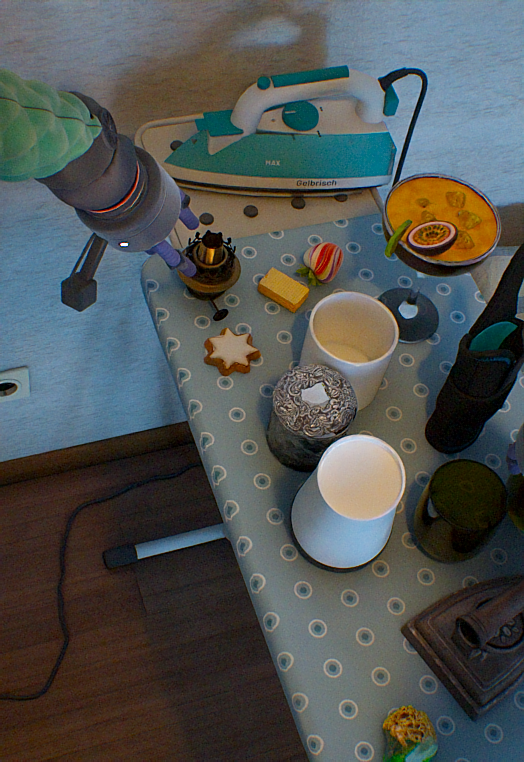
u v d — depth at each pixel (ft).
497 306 3.632
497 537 3.834
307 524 3.475
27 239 5.270
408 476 3.919
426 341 4.242
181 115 4.947
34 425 6.568
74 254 5.465
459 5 4.943
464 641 3.322
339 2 4.709
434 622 3.516
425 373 4.162
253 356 4.085
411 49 5.072
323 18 4.753
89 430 6.808
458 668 3.463
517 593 3.323
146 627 6.543
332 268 4.232
